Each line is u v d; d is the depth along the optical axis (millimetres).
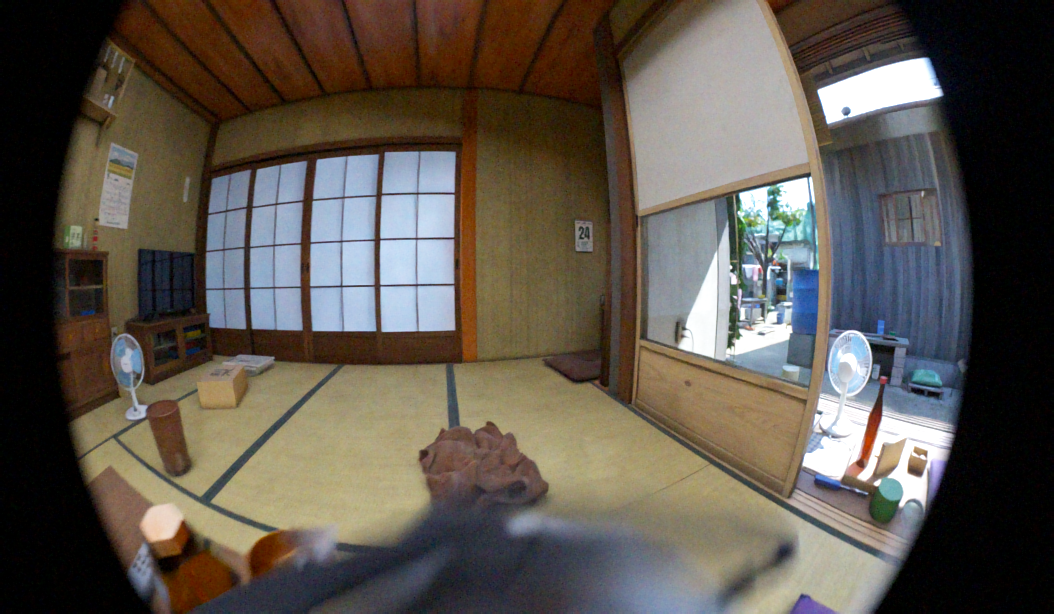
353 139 2046
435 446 926
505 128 2344
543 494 807
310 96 1918
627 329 1447
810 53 688
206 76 1008
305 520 544
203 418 788
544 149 2429
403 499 748
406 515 680
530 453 1051
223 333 1783
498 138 2333
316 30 1225
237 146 1746
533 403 1529
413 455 1003
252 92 1518
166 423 391
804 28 643
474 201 2302
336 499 675
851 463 372
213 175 1681
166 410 457
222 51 913
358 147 2105
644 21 1057
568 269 2502
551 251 2462
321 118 1976
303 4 968
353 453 948
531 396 1627
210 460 568
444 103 2235
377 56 1680
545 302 2459
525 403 1532
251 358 1641
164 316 1134
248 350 1857
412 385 1758
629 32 1194
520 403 1533
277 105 1843
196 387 1036
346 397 1465
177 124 1056
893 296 1130
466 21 1483
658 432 1101
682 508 633
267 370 1662
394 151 2160
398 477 855
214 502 409
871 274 1520
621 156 1436
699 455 868
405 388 1699
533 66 1962
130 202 643
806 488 456
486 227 2329
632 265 1403
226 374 1070
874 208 1378
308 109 1936
